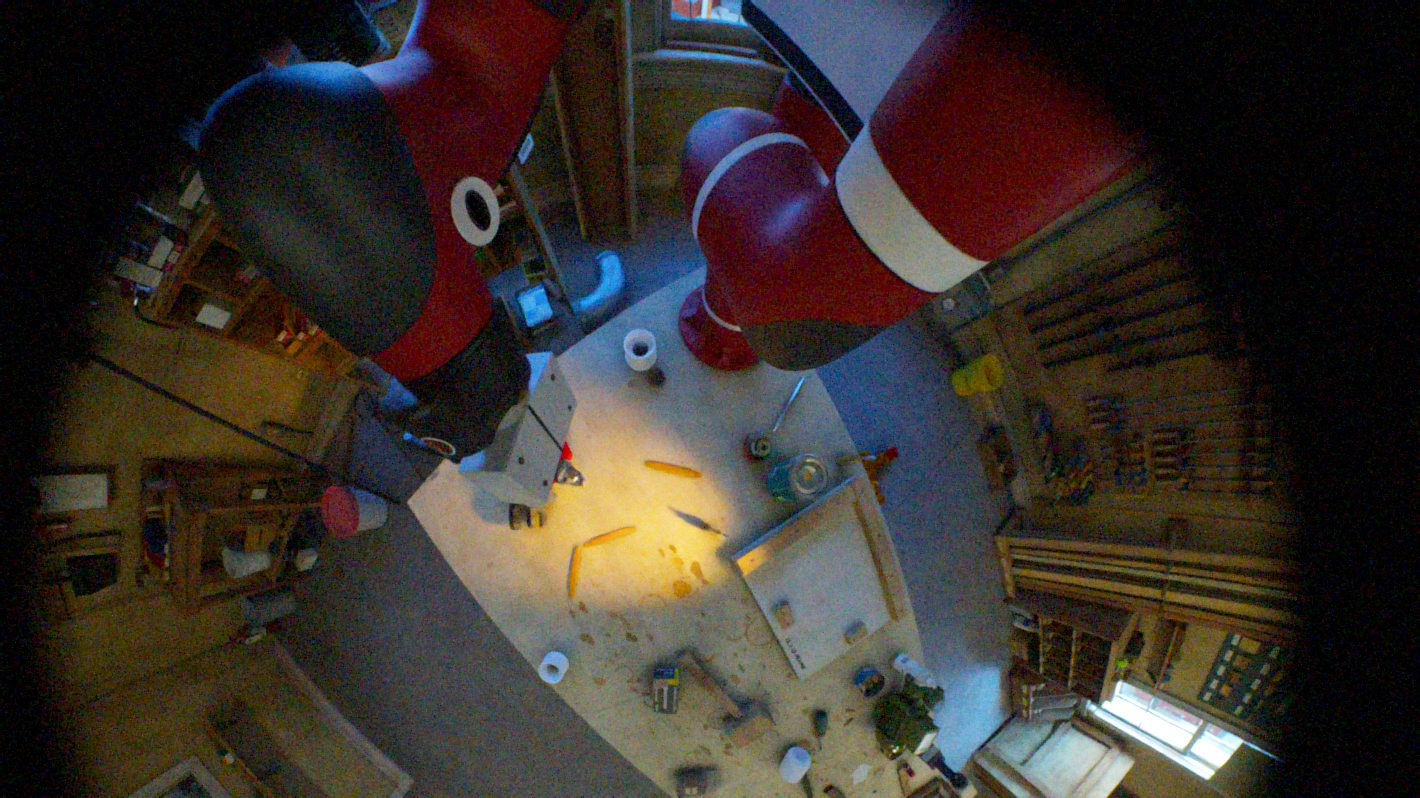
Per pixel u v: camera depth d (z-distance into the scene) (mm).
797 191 111
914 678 569
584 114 467
